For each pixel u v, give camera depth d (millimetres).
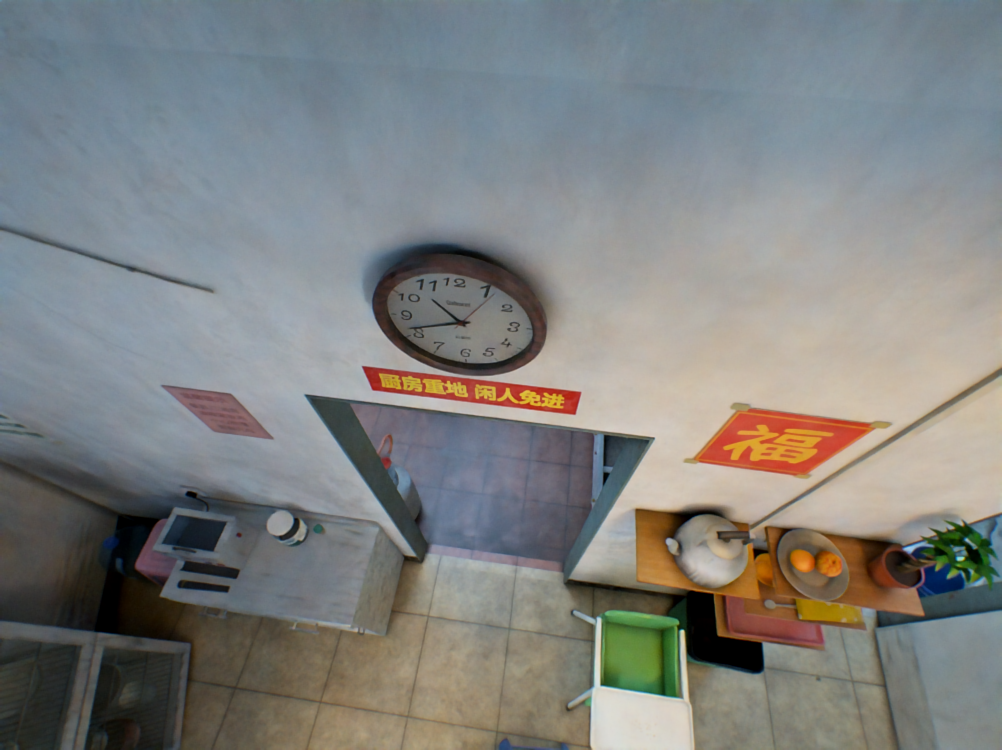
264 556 2233
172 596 2133
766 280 717
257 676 2637
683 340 859
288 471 1809
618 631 2290
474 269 708
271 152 646
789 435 1081
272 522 2123
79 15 532
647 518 1610
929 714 2332
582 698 2351
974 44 446
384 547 2452
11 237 871
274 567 2206
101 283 953
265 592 2146
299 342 1037
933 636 2387
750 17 452
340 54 529
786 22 451
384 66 534
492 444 3445
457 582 2920
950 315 726
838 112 510
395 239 748
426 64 526
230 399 1325
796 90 498
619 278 754
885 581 1450
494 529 3102
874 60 467
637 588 2765
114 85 596
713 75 497
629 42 482
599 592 2896
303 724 2518
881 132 521
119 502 2703
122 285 949
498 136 584
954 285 678
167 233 807
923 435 1013
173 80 580
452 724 2525
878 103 498
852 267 676
